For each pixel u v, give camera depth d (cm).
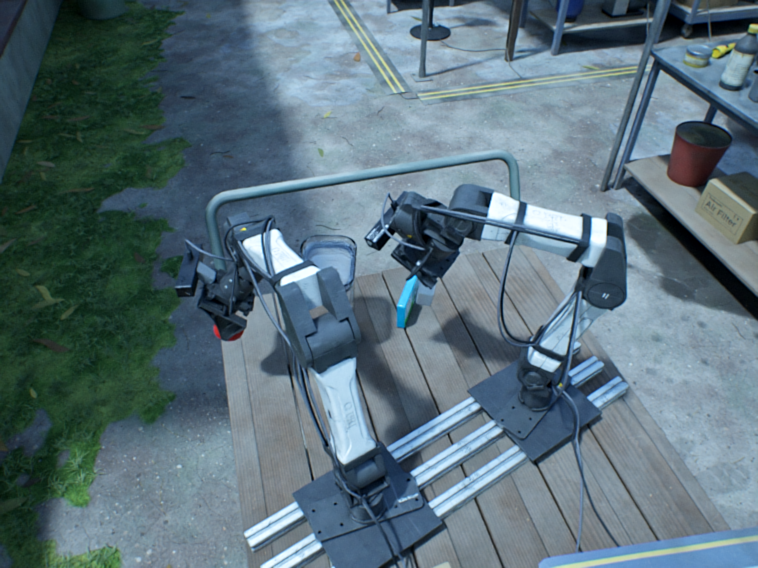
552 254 271.1
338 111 369.6
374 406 124.1
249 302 112.5
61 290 254.0
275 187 142.0
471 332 139.1
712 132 273.9
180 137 345.3
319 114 366.8
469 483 108.5
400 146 339.4
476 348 136.8
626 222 288.4
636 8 440.1
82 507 183.8
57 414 208.6
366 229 284.3
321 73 409.3
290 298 80.6
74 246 275.2
